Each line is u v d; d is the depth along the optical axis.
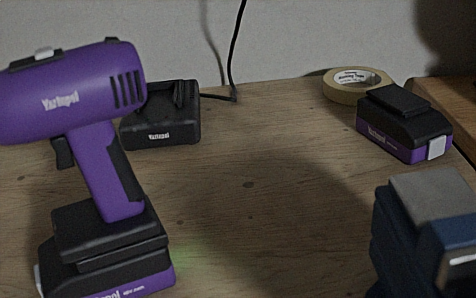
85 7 0.733
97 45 0.322
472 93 0.755
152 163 0.602
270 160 0.585
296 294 0.393
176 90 0.663
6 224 0.508
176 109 0.636
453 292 0.242
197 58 0.798
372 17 0.782
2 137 0.299
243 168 0.574
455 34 0.806
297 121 0.669
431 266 0.228
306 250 0.440
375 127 0.587
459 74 0.849
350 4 0.768
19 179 0.594
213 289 0.406
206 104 0.744
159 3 0.743
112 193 0.365
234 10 0.760
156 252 0.387
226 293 0.401
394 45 0.811
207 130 0.667
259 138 0.635
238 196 0.525
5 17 0.724
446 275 0.213
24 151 0.662
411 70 0.839
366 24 0.788
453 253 0.212
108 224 0.377
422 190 0.328
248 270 0.424
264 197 0.519
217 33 0.778
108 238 0.364
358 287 0.391
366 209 0.484
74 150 0.337
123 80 0.315
